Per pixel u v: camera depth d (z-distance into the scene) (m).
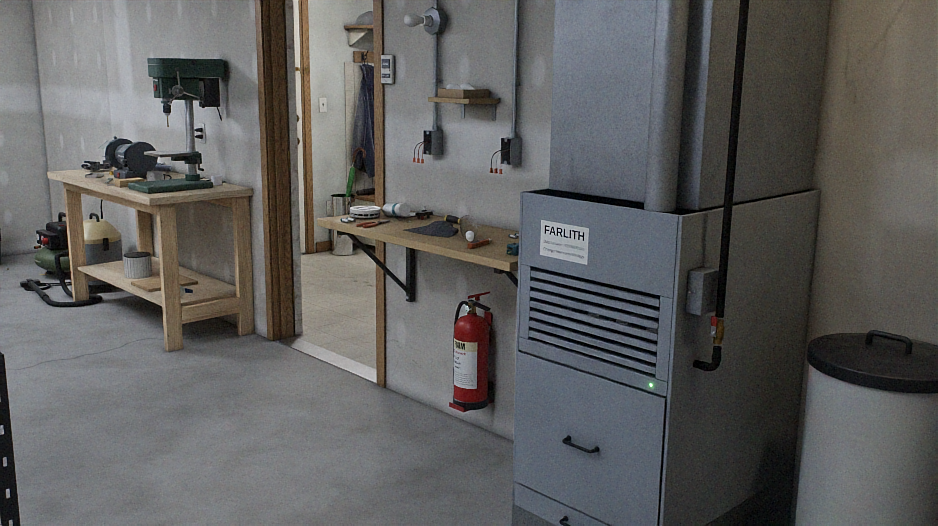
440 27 3.744
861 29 2.558
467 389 3.747
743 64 2.148
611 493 2.490
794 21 2.461
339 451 3.697
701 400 2.417
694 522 2.499
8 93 7.019
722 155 2.323
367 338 5.194
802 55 2.523
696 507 2.493
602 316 2.554
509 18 3.502
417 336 4.188
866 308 2.657
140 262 5.478
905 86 2.495
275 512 3.198
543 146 3.467
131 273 5.483
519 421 2.713
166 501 3.270
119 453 3.660
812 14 2.523
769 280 2.570
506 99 3.572
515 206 3.619
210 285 5.346
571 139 2.550
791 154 2.577
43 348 4.952
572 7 2.484
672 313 2.268
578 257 2.461
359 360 4.813
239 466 3.553
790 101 2.521
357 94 7.490
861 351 2.351
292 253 5.115
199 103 5.052
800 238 2.659
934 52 2.431
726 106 2.297
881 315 2.629
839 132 2.641
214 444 3.751
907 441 2.239
